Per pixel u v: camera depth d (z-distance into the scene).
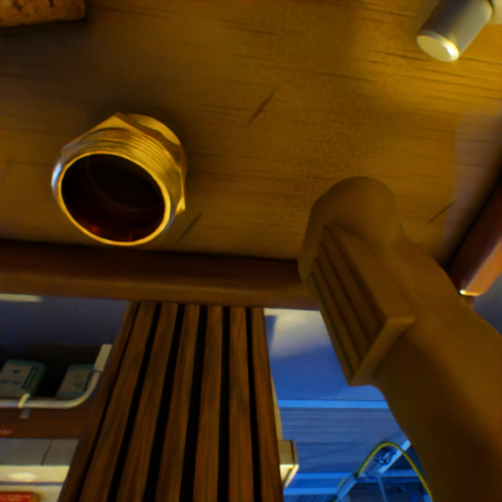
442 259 0.147
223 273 0.133
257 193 0.123
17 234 0.128
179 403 0.390
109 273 0.125
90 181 0.103
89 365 1.667
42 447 1.033
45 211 0.123
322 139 0.111
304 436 2.342
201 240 0.134
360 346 0.057
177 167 0.095
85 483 0.322
